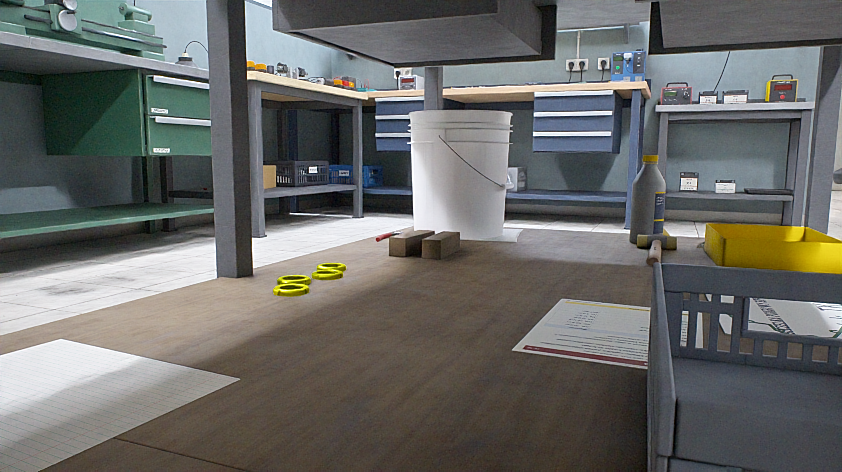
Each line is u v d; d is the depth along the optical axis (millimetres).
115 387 610
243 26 1124
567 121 3879
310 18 1279
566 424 533
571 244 1621
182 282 2160
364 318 874
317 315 889
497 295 1024
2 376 638
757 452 277
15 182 2807
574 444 496
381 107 4362
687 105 3847
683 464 289
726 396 552
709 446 284
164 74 2714
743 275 624
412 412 556
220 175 1134
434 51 1630
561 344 758
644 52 4158
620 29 4374
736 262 1232
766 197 3785
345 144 5339
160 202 3612
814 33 1360
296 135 4698
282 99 4345
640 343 764
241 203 1148
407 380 635
